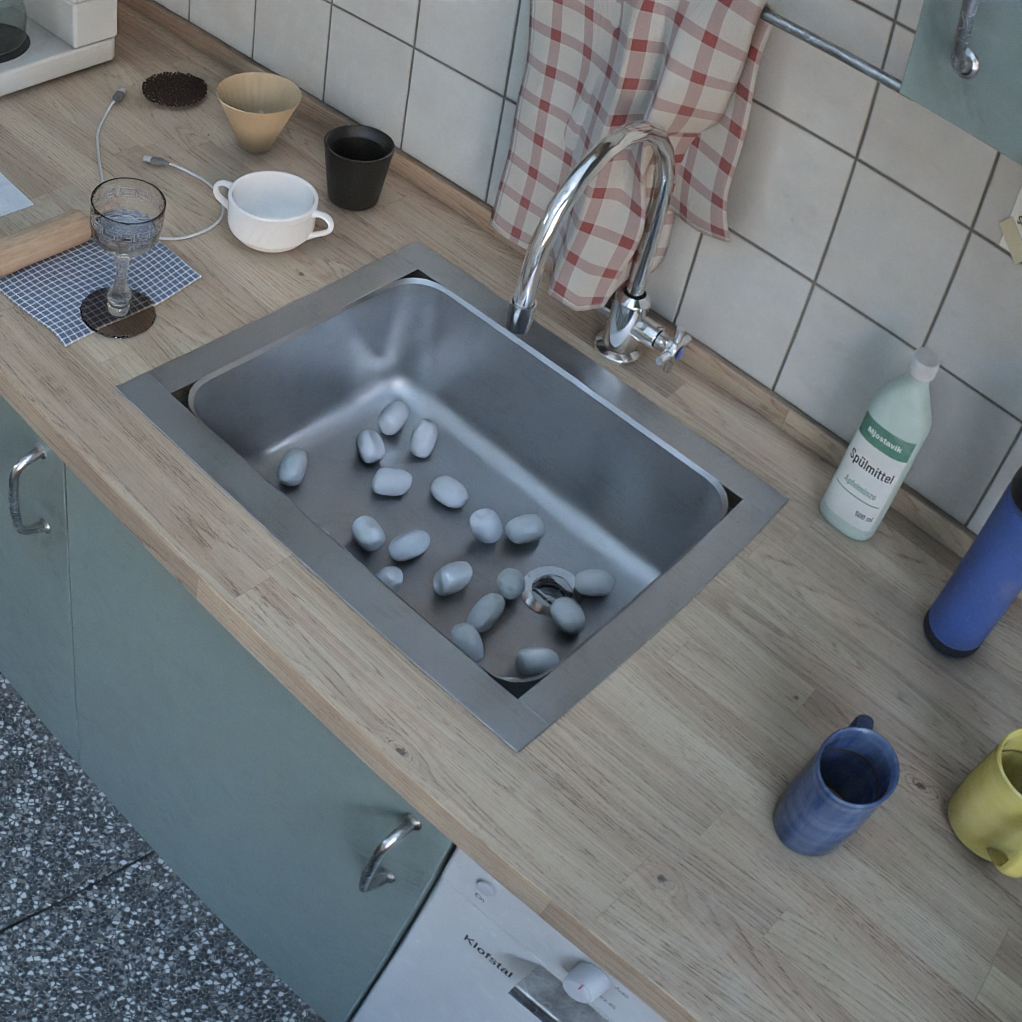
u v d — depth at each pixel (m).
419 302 1.486
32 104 1.814
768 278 1.212
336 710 0.980
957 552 1.042
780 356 1.222
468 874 0.932
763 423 1.245
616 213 1.262
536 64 1.314
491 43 1.460
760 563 1.078
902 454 1.012
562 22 1.270
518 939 0.895
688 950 0.732
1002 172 0.927
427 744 0.943
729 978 0.704
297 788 1.147
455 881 0.954
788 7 1.096
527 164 1.376
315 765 1.099
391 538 1.357
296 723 1.102
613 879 0.805
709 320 1.299
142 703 1.408
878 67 1.024
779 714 0.920
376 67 1.645
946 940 0.702
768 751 0.888
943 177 0.989
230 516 1.170
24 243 1.466
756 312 1.238
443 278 1.473
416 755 0.934
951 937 0.704
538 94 1.325
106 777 1.632
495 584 1.294
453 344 1.471
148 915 1.630
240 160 1.692
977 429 1.007
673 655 0.997
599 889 0.798
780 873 0.777
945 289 1.015
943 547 1.056
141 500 1.188
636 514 1.287
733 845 0.811
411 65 1.590
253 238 1.497
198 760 1.331
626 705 0.957
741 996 0.689
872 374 1.117
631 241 1.256
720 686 0.959
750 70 1.111
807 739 0.890
